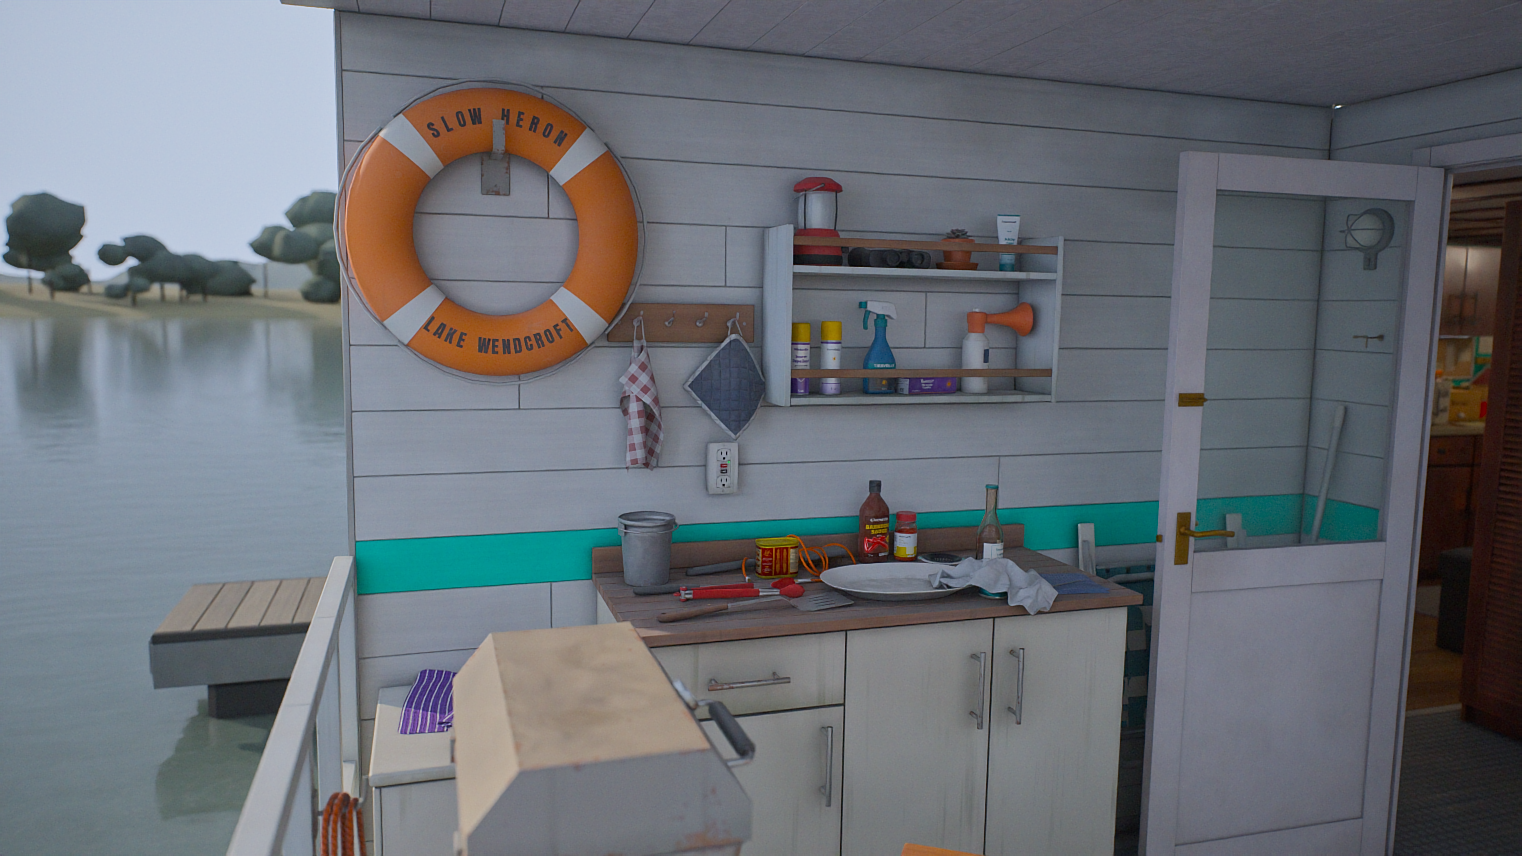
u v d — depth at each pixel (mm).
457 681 1471
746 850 2104
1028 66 2516
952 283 2634
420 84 2193
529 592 2386
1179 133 2796
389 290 2120
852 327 2562
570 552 2405
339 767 1843
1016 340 2711
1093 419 2812
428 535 2301
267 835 1063
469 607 2347
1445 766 3485
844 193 2517
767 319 2444
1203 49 2330
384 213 2101
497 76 2239
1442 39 2215
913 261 2435
